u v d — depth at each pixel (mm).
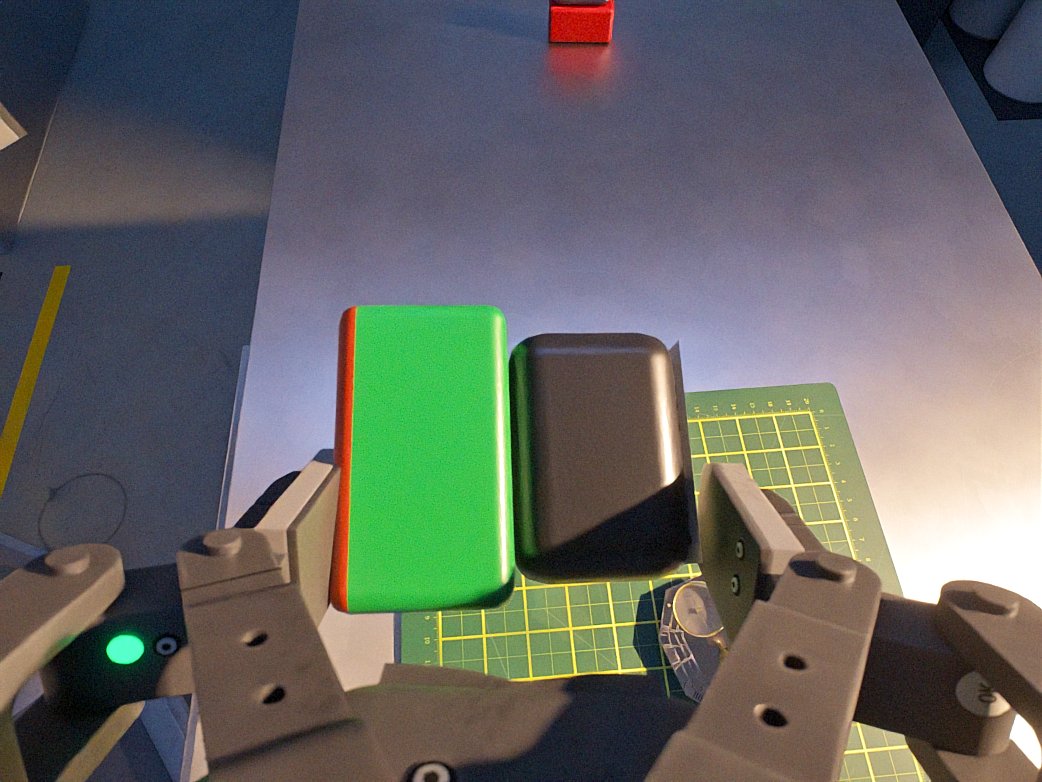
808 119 592
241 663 65
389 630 397
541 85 615
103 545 94
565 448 131
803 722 60
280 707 60
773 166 566
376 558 120
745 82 615
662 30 650
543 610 399
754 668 66
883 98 604
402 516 123
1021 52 1800
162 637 90
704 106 601
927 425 455
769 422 454
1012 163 1794
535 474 130
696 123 591
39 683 1081
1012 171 1781
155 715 1058
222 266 1655
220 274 1643
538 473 130
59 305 1605
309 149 580
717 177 561
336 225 540
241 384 531
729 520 117
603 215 543
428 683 73
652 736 65
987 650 79
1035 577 408
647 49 637
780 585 90
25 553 943
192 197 1760
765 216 541
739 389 466
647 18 659
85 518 1362
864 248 525
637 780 60
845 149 575
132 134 1871
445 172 566
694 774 51
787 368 476
